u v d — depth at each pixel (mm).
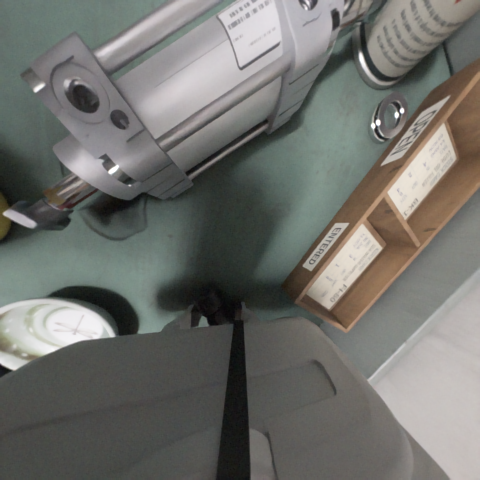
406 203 145
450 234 125
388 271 142
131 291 118
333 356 70
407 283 131
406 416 104
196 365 59
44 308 98
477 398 86
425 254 132
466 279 104
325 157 119
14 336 96
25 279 100
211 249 122
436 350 108
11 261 95
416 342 114
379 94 112
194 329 83
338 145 118
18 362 97
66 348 62
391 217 119
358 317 143
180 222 110
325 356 70
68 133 82
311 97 103
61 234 96
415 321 113
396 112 116
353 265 156
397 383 116
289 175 117
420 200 148
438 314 107
